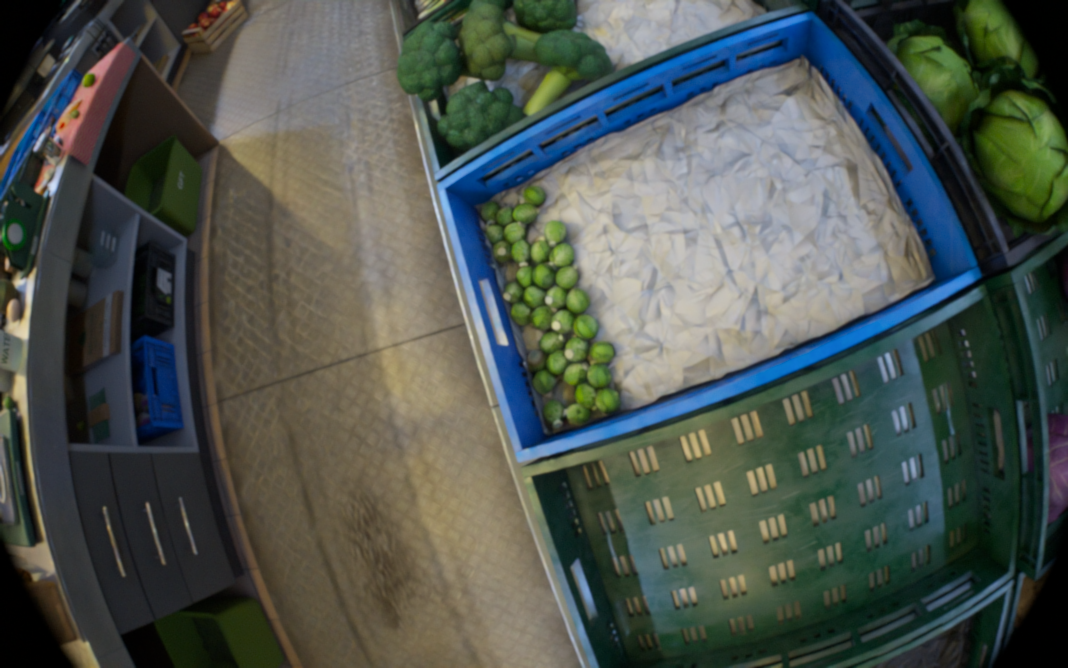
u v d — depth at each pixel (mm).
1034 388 178
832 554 378
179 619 771
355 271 1223
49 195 437
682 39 498
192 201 1233
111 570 423
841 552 367
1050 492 139
